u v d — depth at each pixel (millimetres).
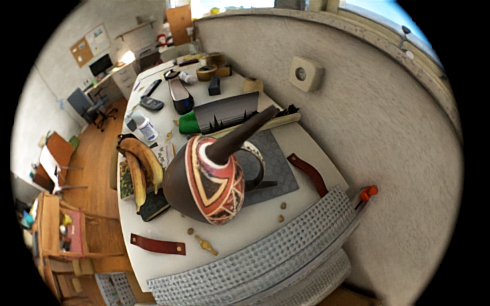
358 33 87
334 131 301
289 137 351
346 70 179
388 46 55
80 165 1219
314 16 129
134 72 1521
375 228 225
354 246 318
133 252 204
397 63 66
